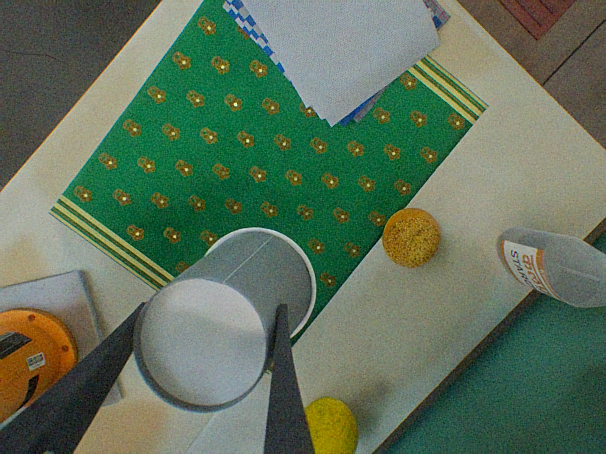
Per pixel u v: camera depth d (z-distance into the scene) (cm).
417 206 46.6
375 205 46.4
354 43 42.7
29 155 127.0
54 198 45.7
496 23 47.4
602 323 42.5
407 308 47.9
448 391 53.9
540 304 51.9
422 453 49.6
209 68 44.4
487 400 47.3
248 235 25.1
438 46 44.7
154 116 44.9
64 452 11.5
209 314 16.0
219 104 44.8
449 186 46.4
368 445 50.1
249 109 45.0
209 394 16.2
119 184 45.6
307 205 46.0
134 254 46.5
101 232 46.2
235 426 48.9
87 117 44.8
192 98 44.7
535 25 47.1
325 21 42.4
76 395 12.0
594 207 47.3
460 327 48.4
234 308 15.9
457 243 47.1
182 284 16.1
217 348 16.1
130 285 47.0
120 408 48.6
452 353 48.9
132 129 45.0
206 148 45.3
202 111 44.9
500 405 45.3
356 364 48.6
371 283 47.5
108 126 44.9
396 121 45.4
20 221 45.9
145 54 44.2
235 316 16.0
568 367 41.9
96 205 45.8
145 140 45.1
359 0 42.2
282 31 42.4
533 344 47.9
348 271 47.2
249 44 44.2
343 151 45.6
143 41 44.2
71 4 122.3
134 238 46.3
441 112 45.4
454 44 44.7
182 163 45.5
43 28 122.9
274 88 44.8
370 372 48.7
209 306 16.0
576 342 43.4
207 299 16.0
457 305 48.0
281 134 45.3
